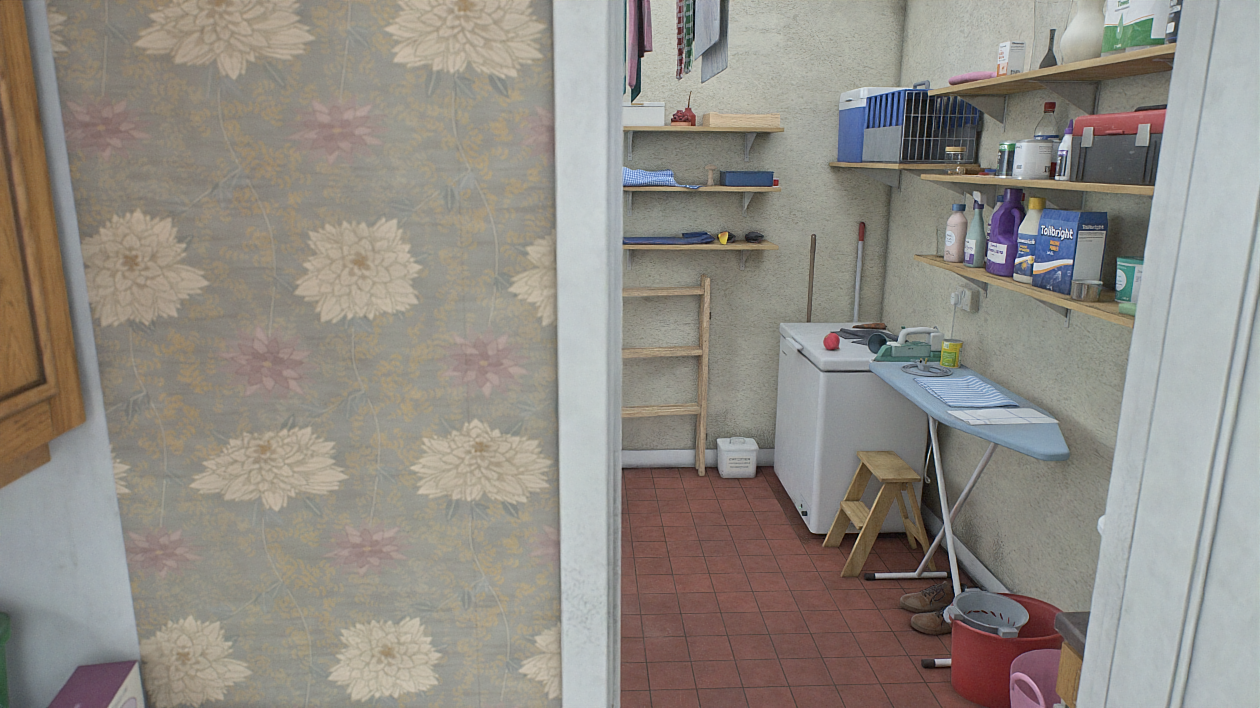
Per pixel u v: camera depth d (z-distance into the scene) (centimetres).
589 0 93.4
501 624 112.5
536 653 113.8
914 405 360.2
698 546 368.0
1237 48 95.3
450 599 111.2
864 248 440.2
